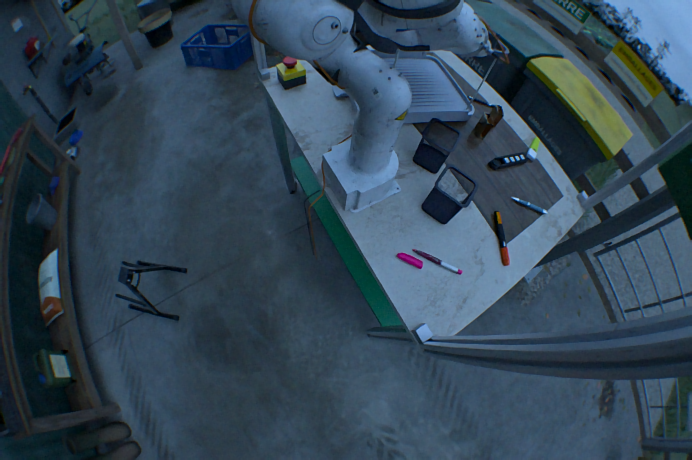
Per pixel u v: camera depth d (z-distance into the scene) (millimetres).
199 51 1526
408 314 489
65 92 1303
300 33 156
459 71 808
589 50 839
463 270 535
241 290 1160
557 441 1030
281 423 970
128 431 745
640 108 746
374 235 536
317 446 952
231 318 1107
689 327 54
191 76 1633
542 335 192
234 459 857
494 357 240
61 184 959
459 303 509
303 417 996
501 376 1165
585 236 953
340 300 1211
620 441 1003
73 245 1036
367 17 243
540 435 1047
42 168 853
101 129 1360
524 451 1007
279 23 146
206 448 850
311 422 993
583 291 1415
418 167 612
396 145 627
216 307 1112
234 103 1555
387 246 531
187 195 1282
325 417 1010
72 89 1449
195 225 1232
